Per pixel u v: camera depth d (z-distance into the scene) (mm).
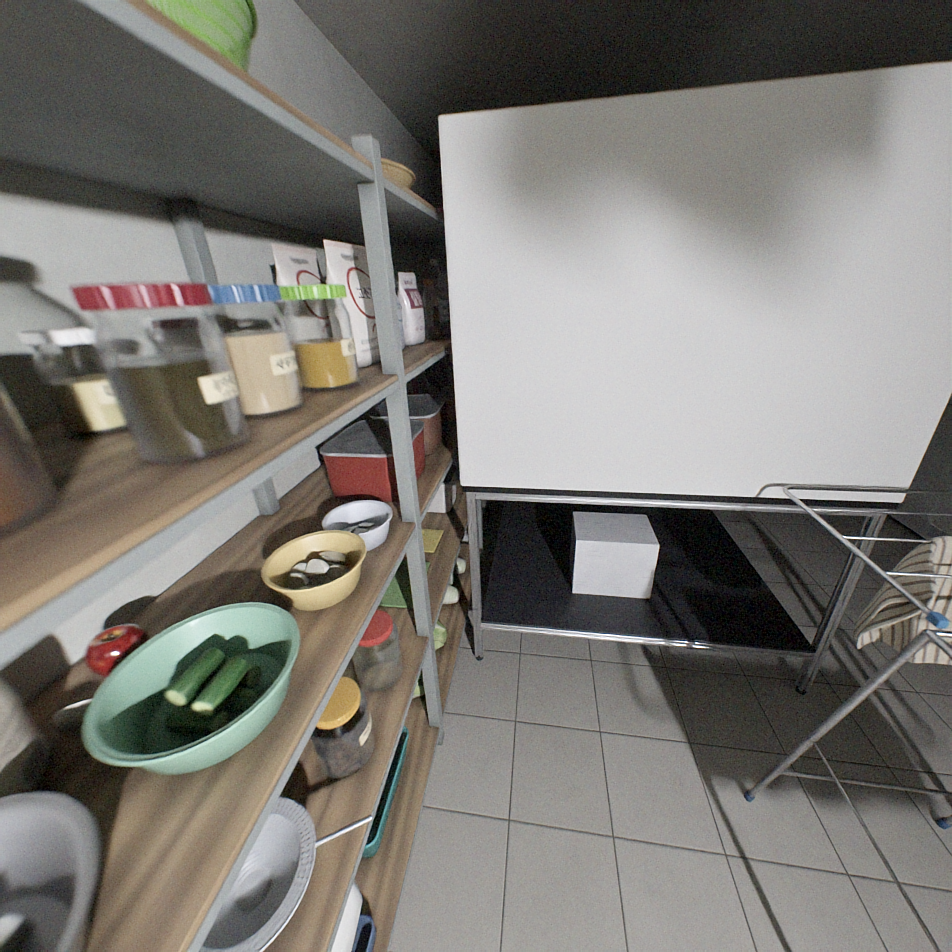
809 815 1177
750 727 1413
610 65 1598
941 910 992
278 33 1120
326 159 594
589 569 1676
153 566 799
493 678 1625
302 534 987
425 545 1593
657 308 1046
